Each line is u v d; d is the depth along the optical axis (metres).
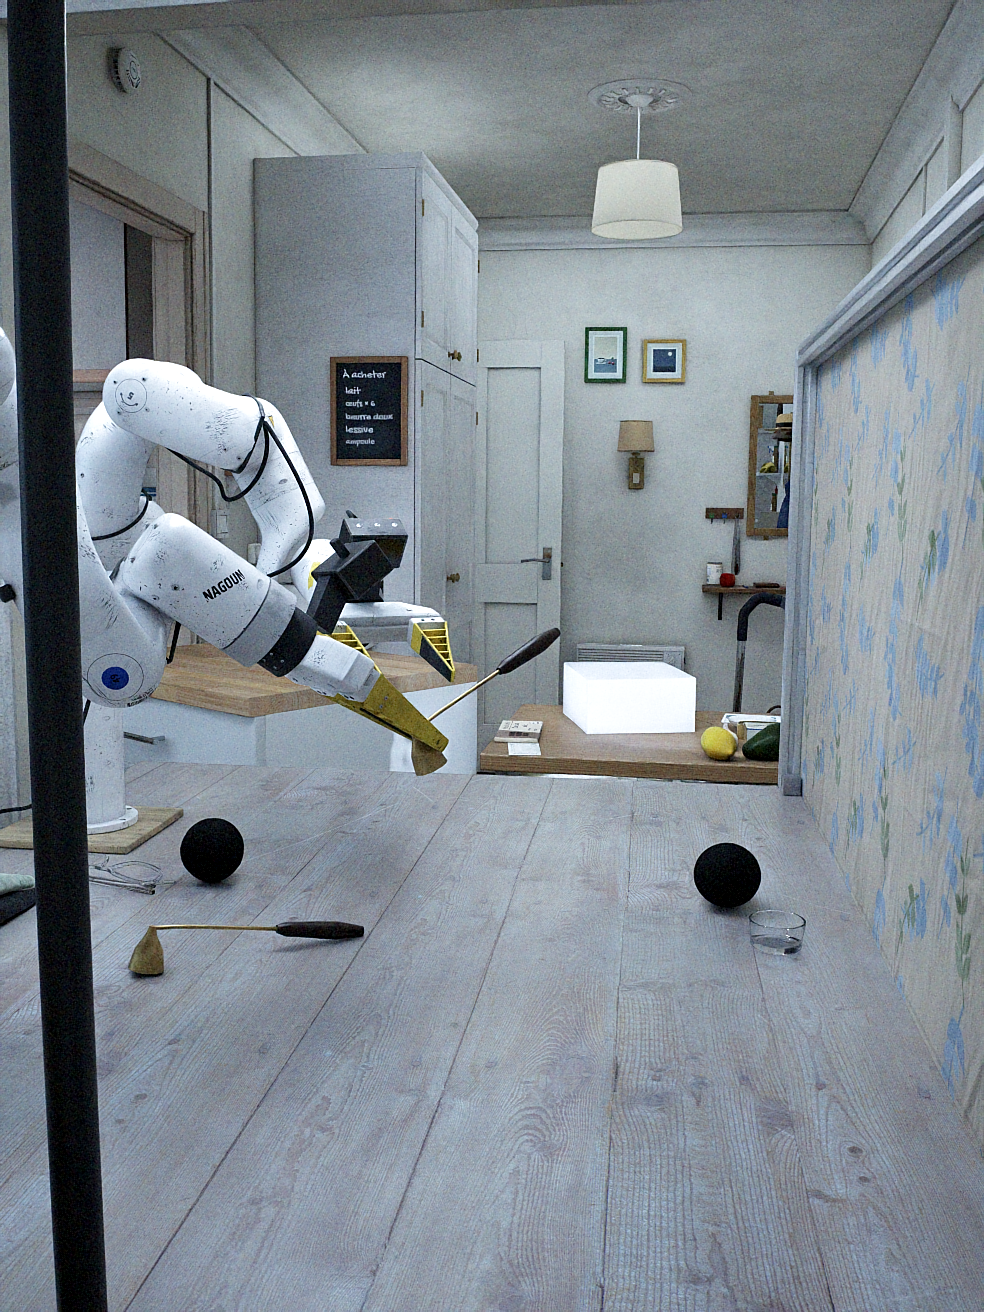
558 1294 0.668
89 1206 0.434
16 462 0.920
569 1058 0.955
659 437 5.884
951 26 3.298
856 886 1.328
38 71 0.381
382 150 4.654
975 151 3.489
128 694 0.970
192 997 1.062
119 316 3.591
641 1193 0.768
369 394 3.865
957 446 0.937
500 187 5.200
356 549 1.079
